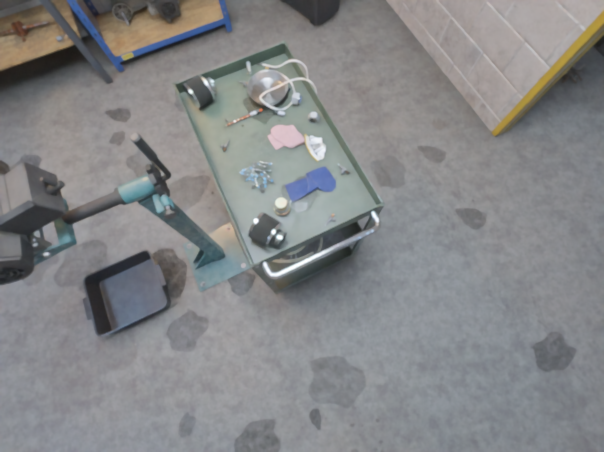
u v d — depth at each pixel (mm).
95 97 2192
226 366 1625
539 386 1570
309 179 1055
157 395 1588
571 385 1569
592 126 2044
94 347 1667
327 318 1692
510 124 1953
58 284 1778
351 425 1531
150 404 1576
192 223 1317
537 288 1722
